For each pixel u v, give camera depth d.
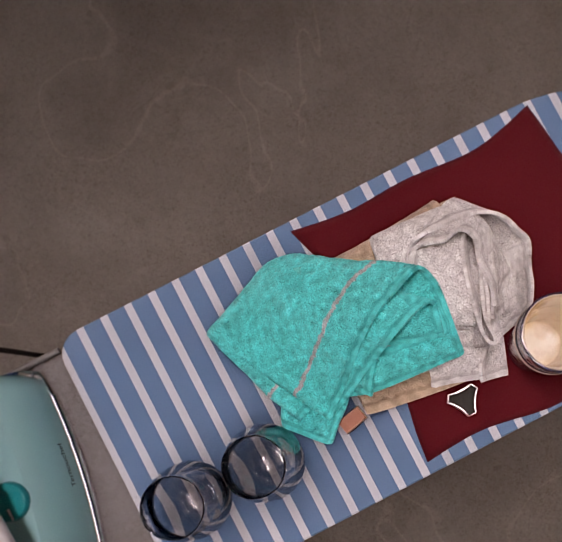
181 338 0.698
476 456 1.549
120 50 1.583
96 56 1.582
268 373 0.666
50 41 1.583
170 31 1.585
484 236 0.622
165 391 0.696
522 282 0.678
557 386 0.696
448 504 1.545
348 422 0.678
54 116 1.576
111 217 1.568
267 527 0.691
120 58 1.582
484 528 1.543
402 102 1.580
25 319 1.558
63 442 0.679
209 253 1.565
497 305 0.669
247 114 1.578
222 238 1.567
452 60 1.584
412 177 0.704
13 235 1.565
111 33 1.584
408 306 0.611
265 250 0.702
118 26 1.585
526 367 0.662
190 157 1.574
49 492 0.641
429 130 1.578
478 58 1.585
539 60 1.585
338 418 0.676
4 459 0.628
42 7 1.586
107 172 1.572
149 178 1.571
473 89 1.582
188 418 0.695
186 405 0.695
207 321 0.699
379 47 1.585
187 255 1.565
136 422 0.695
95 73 1.580
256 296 0.669
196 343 0.698
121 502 0.702
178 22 1.586
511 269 0.693
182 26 1.585
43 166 1.572
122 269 1.563
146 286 1.562
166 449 0.694
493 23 1.588
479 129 0.707
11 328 1.557
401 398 0.689
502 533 1.543
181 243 1.566
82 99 1.578
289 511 0.692
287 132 1.577
